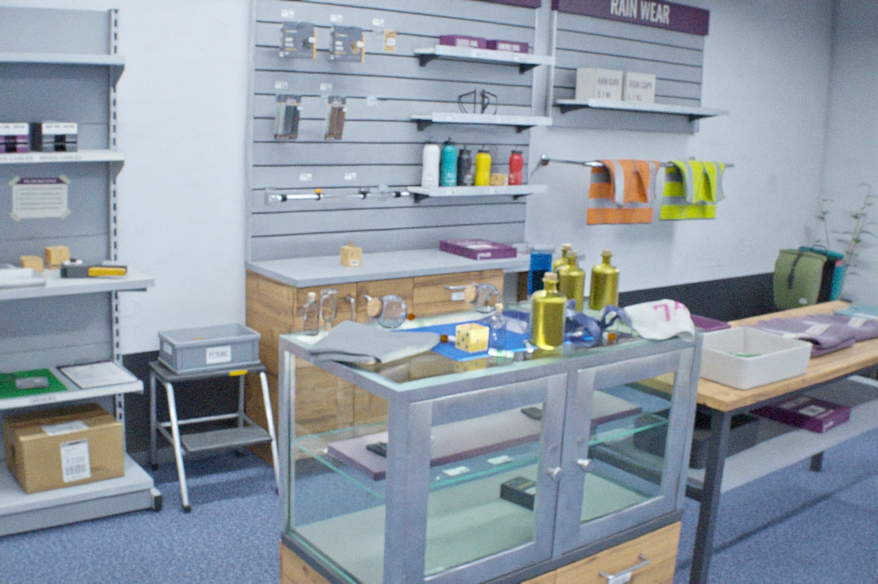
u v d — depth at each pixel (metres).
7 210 3.239
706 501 2.555
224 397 3.961
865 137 6.287
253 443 3.495
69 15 3.243
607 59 4.960
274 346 3.746
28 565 2.870
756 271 6.268
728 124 5.783
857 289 6.444
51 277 3.121
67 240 3.397
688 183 5.060
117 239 3.487
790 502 3.639
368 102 4.094
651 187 4.878
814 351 2.903
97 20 3.311
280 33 3.683
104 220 3.472
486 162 4.403
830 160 6.539
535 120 4.482
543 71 4.737
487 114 4.519
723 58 5.642
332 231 4.120
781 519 3.475
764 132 6.049
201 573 2.926
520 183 4.536
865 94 6.250
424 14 4.206
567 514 2.193
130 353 3.665
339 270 3.769
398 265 3.946
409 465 1.863
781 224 6.368
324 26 3.908
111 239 3.473
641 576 2.430
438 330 2.262
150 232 3.629
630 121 5.156
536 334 2.126
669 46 5.274
